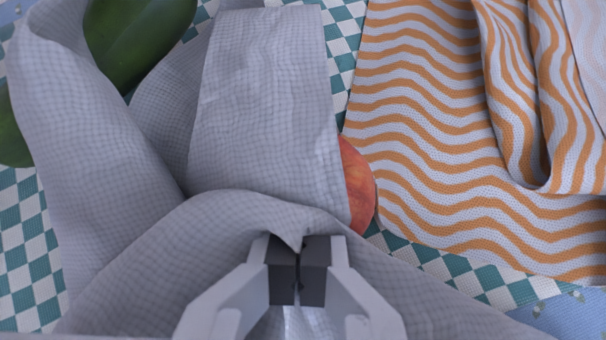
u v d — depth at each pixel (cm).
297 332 11.7
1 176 19.0
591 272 16.2
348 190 12.0
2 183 18.9
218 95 12.4
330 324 10.7
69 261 13.1
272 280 9.3
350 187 12.0
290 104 11.4
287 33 12.8
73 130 11.5
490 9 19.6
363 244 10.0
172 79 17.1
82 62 12.2
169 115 15.8
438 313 9.3
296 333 11.8
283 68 12.0
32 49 10.8
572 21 19.1
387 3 20.5
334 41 20.2
